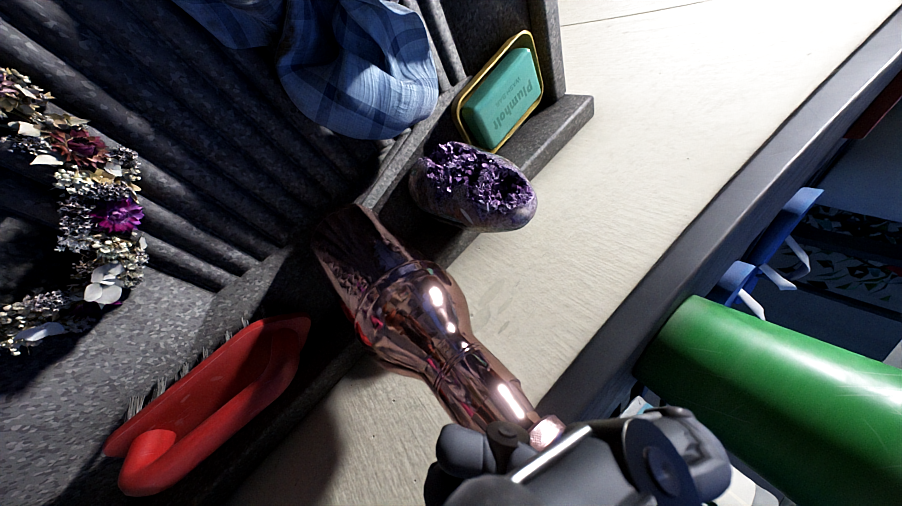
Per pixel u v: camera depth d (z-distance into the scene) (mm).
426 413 257
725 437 209
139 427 241
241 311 280
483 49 310
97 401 248
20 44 163
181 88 196
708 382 208
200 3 176
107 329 230
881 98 304
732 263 330
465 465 74
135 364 251
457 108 297
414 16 212
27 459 243
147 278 229
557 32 331
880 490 164
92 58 174
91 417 252
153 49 184
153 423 245
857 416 172
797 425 181
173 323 252
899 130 407
